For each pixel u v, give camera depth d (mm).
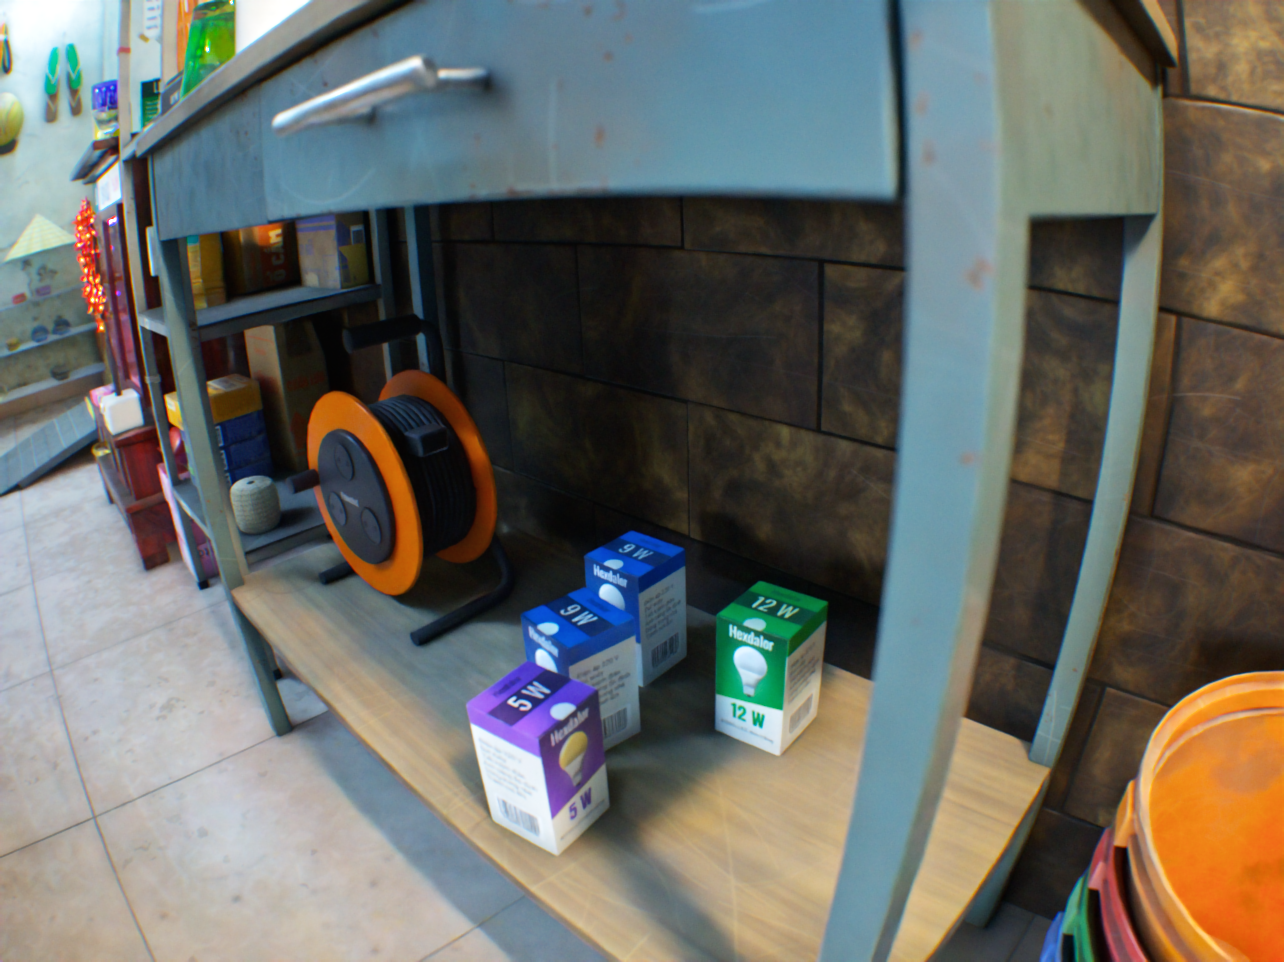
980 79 151
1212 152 376
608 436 884
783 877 484
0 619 1199
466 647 771
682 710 670
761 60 189
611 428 876
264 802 843
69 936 573
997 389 178
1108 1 243
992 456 186
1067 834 594
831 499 695
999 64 148
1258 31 317
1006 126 155
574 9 227
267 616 824
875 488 659
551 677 531
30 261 2711
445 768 602
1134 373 431
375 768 920
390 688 705
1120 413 446
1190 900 437
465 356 1043
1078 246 472
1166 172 406
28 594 1303
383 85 240
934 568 201
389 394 878
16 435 2491
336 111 271
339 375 1360
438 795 571
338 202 376
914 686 215
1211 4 334
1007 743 584
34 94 2460
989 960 596
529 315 920
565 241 839
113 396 1358
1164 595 490
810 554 730
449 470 788
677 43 205
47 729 913
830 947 277
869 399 639
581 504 954
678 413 799
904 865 241
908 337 187
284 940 645
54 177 2685
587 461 923
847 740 615
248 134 456
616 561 687
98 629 1198
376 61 317
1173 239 419
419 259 978
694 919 454
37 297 2641
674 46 206
